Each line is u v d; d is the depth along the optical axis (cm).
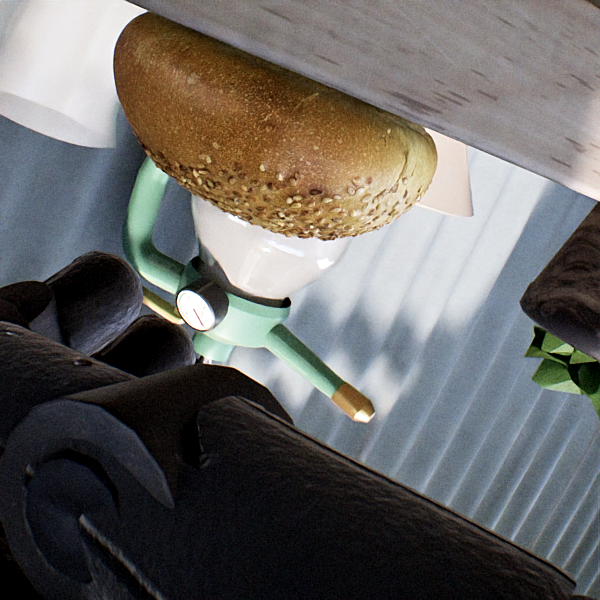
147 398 8.1
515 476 120.8
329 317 92.5
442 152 30.8
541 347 44.6
